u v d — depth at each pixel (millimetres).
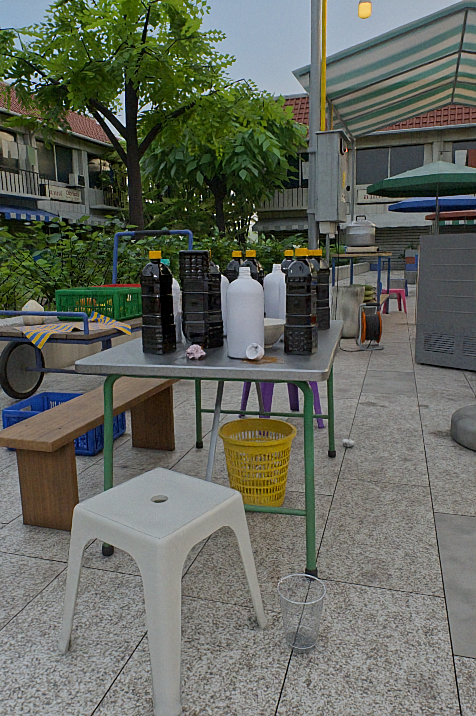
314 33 3808
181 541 919
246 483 1755
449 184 10282
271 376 1154
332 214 3838
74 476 1485
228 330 1267
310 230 4077
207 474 1347
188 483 1106
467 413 2197
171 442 2117
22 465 1516
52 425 1500
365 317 4281
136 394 1824
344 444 2135
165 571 888
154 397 2102
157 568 886
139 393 1837
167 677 891
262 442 1526
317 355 1293
